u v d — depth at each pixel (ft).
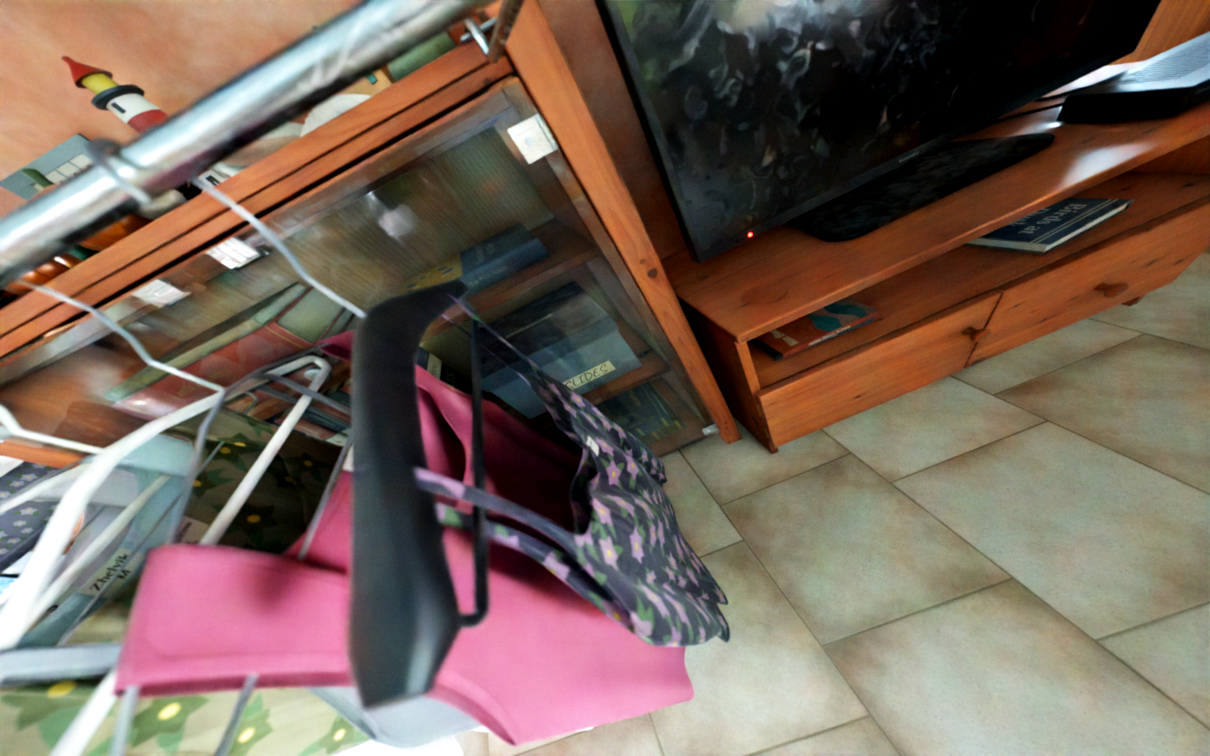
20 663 0.467
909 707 1.668
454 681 0.623
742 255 2.087
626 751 1.933
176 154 0.401
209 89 1.493
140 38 1.357
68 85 1.392
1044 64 1.630
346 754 1.231
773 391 2.034
